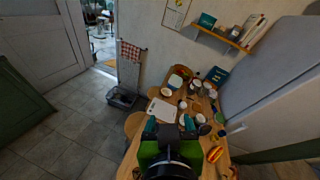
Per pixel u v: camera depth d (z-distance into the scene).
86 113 1.332
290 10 0.628
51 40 1.147
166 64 1.282
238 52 0.930
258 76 0.671
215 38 0.917
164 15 0.908
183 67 1.197
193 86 0.875
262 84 0.615
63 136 1.059
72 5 1.209
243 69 0.860
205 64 1.123
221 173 0.521
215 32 0.776
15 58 0.898
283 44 0.569
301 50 0.459
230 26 0.816
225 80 1.085
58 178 0.823
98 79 1.834
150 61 1.323
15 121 0.815
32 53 1.022
